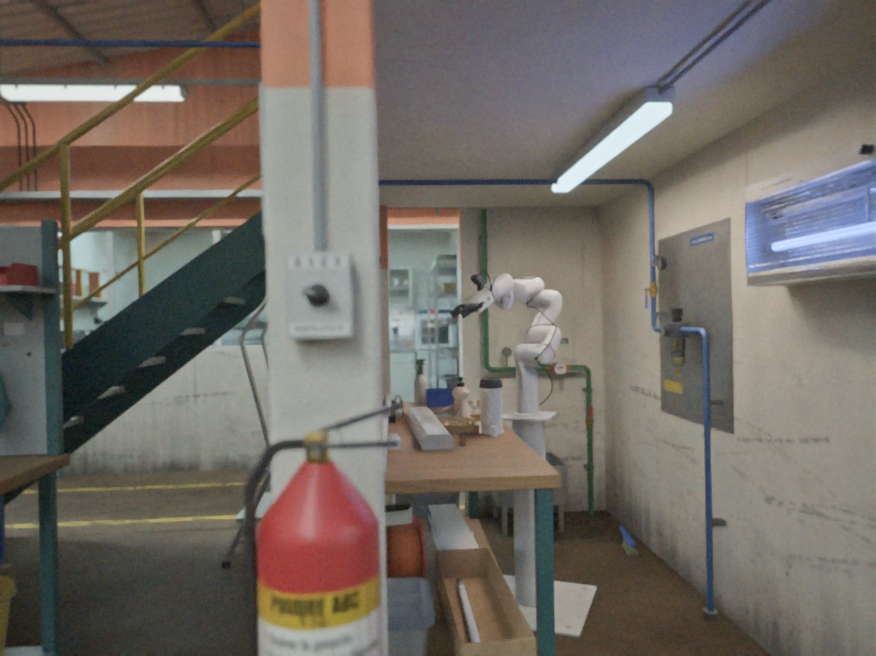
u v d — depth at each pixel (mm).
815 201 1973
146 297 3203
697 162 2908
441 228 5891
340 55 942
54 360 2135
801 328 2192
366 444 841
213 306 3227
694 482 3004
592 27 1655
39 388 2142
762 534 2453
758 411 2462
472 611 2103
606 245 4164
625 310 3849
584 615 2744
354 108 944
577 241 4266
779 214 2042
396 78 1972
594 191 3782
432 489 1577
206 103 9897
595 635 2594
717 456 2784
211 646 2570
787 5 1559
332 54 941
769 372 2385
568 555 3480
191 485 5196
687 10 1574
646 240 3509
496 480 1589
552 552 1610
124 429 5669
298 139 938
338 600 778
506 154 2900
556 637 2584
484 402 2173
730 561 2694
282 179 937
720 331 2724
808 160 2137
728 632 2596
